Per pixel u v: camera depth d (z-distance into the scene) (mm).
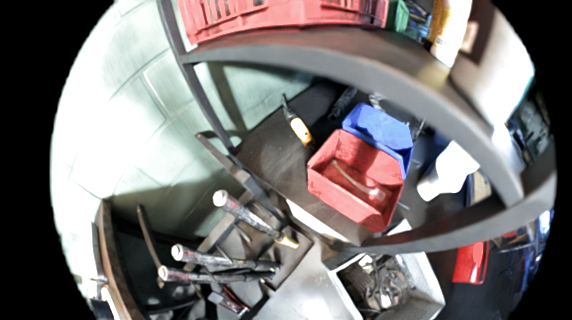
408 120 589
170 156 390
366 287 569
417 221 894
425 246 129
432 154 1211
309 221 693
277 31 106
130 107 180
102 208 126
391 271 583
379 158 352
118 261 98
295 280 759
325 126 556
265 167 470
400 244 172
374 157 361
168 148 369
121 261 118
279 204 917
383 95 62
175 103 318
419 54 97
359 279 578
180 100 329
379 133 480
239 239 891
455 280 523
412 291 530
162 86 246
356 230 364
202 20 110
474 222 58
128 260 245
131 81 144
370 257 661
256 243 882
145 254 354
